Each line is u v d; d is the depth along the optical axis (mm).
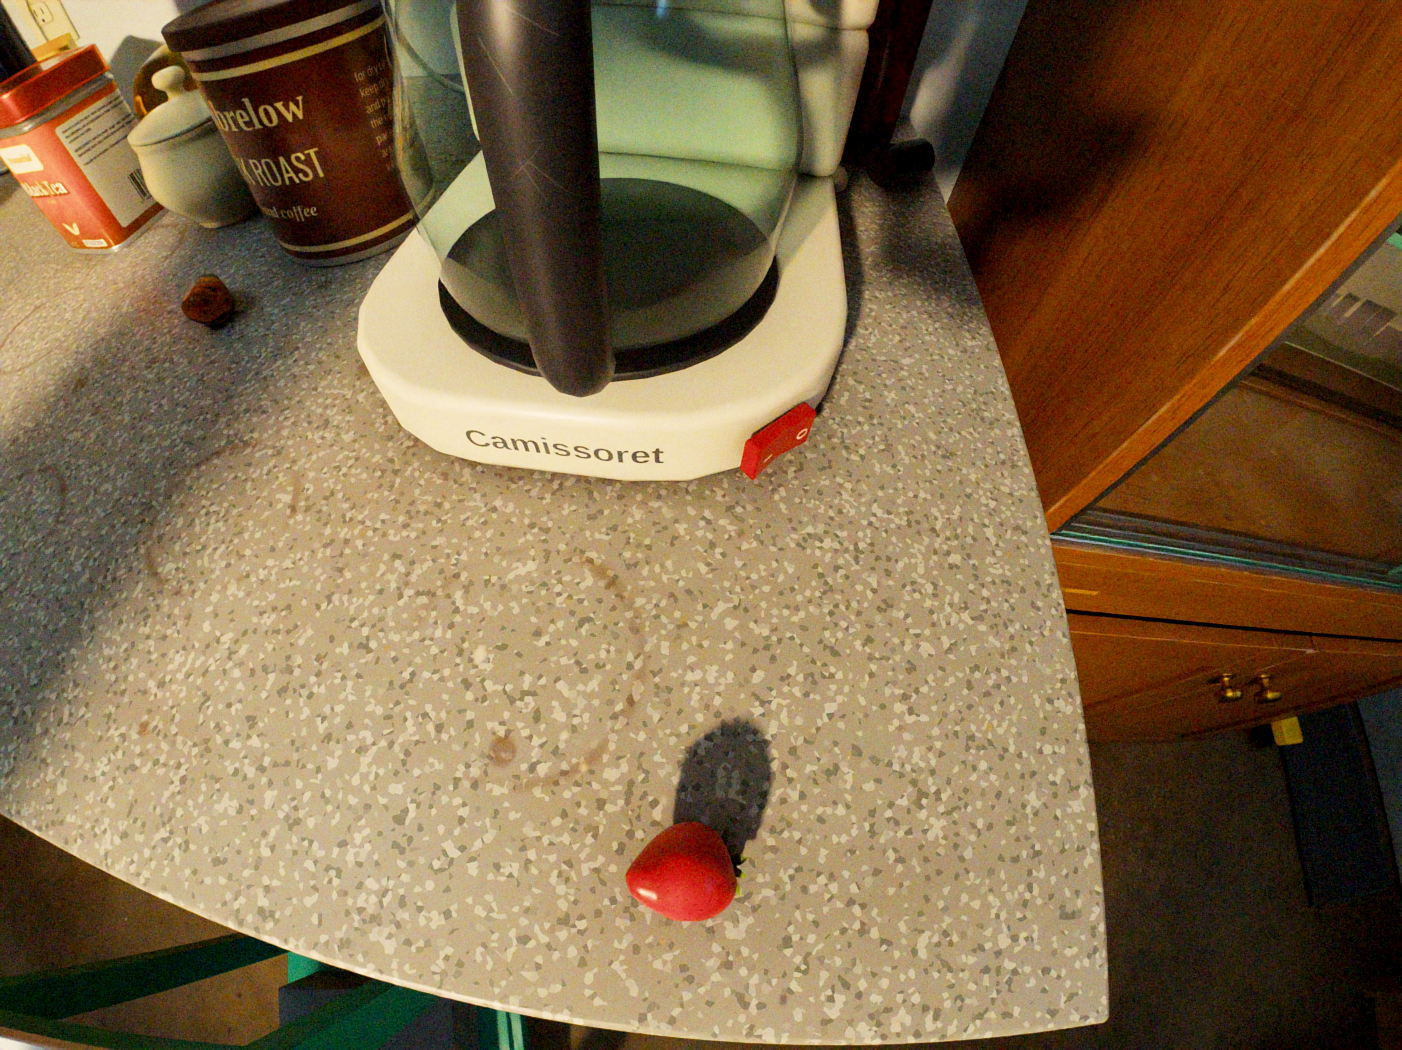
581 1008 111
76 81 188
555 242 75
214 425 191
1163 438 220
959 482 201
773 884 130
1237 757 1002
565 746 144
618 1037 723
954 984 118
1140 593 367
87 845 110
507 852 129
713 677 158
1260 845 896
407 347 164
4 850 684
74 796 116
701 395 160
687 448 166
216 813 123
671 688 155
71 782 118
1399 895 803
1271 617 385
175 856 115
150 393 198
